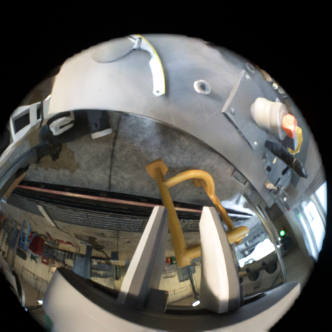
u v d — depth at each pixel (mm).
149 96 89
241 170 225
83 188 1140
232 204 2188
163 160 1090
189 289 5019
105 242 2734
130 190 1356
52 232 1992
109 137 771
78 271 2051
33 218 1300
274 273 1201
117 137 793
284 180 320
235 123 111
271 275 1289
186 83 68
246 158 190
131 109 102
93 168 984
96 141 760
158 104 102
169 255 5793
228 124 124
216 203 1023
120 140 826
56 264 2936
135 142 876
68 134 484
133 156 994
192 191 1566
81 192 1101
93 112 425
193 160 1131
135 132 794
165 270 5768
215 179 1427
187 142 942
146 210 1709
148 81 66
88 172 1002
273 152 121
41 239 2023
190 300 3796
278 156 106
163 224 53
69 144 662
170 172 1234
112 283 4025
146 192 1434
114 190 1303
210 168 1250
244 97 54
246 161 199
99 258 4797
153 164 1078
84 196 1112
